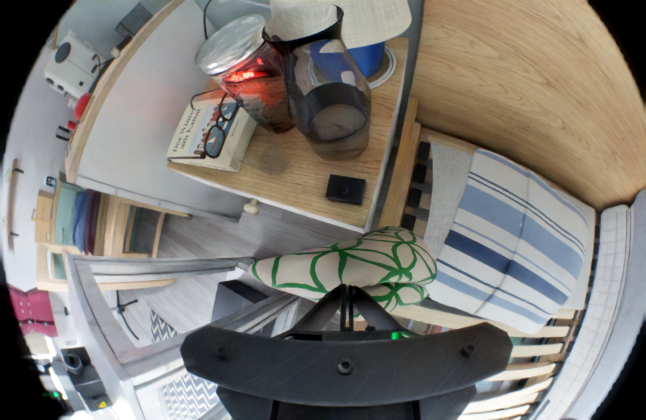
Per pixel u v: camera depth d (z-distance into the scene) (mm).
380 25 169
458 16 185
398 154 436
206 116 326
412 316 440
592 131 159
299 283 143
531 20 98
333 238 796
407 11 170
